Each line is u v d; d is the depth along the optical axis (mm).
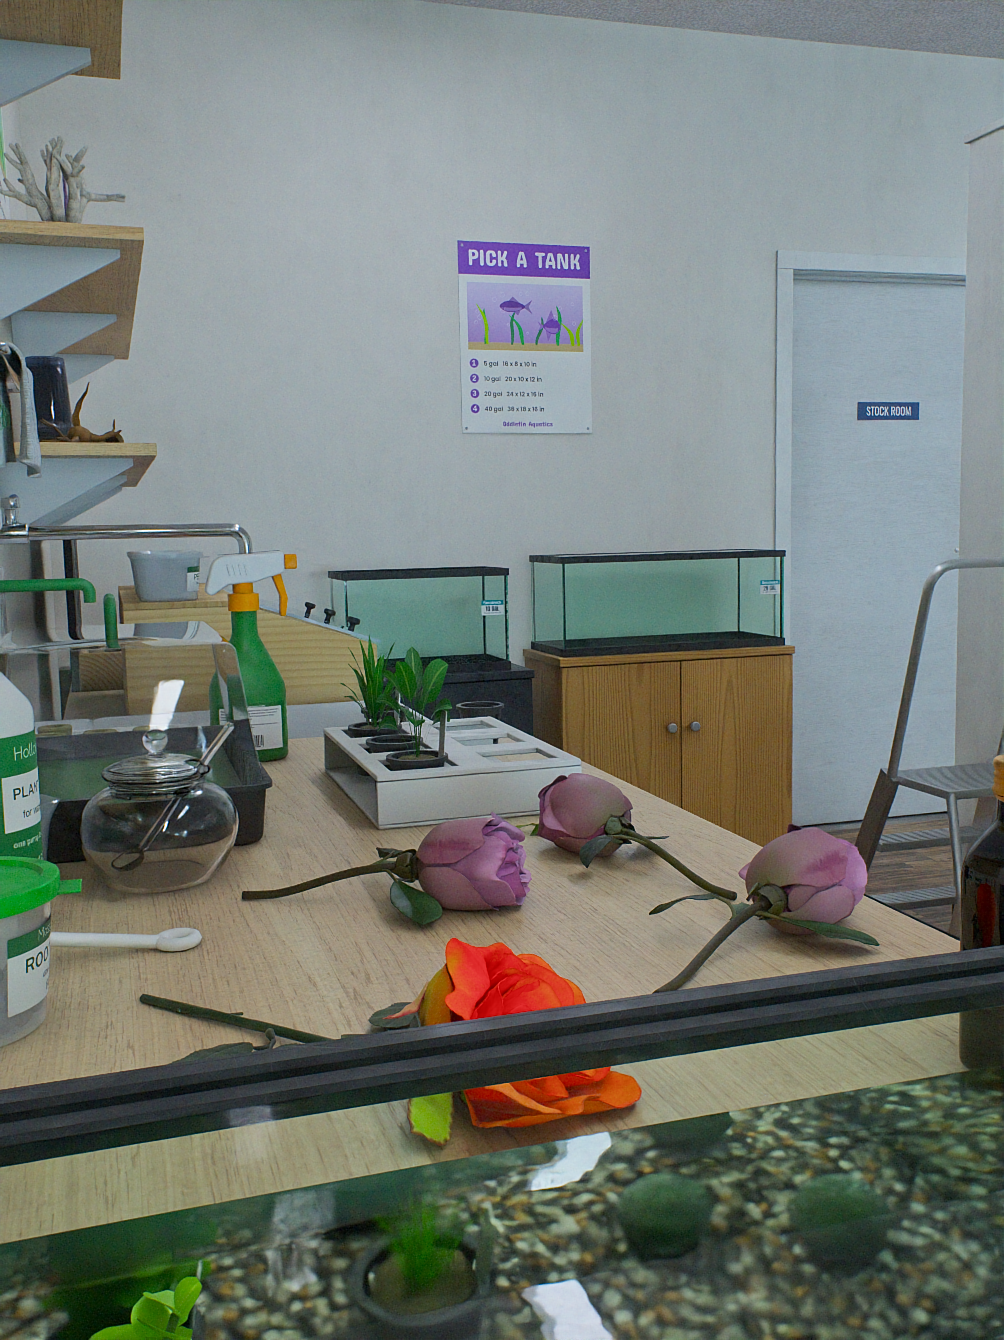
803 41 4307
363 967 715
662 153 4196
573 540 4241
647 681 3939
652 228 4212
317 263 3895
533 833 1008
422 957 729
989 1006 463
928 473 4721
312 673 2130
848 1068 572
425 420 4047
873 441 4637
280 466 3924
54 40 1259
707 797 4044
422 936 767
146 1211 466
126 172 3706
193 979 703
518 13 4005
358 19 3860
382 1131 521
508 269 4072
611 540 4283
